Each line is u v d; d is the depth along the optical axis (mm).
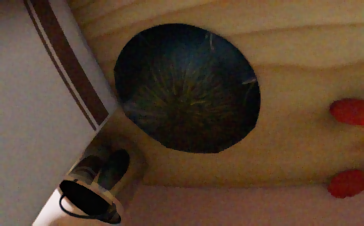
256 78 163
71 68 174
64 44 169
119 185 216
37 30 146
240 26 148
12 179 119
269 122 185
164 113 186
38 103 145
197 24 157
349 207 174
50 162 148
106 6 167
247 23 146
